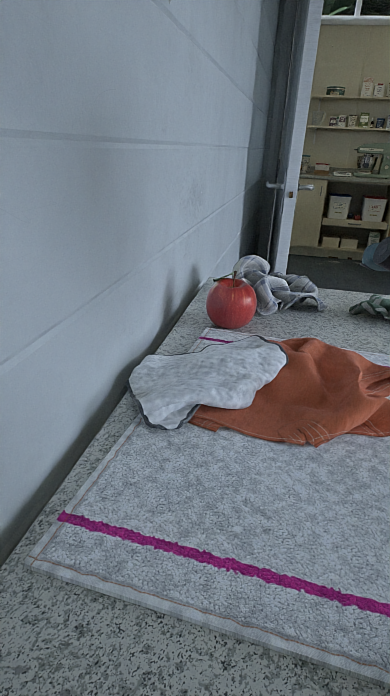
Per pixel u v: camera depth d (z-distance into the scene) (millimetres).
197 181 849
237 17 1043
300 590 292
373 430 461
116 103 440
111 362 520
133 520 338
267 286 793
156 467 394
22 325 328
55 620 270
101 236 446
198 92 765
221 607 278
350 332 729
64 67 339
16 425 338
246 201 1800
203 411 472
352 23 4928
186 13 634
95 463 401
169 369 533
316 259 5322
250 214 2053
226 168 1177
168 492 367
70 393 423
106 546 315
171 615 276
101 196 433
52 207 347
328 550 322
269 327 730
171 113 626
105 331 489
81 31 357
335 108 5277
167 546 318
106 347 498
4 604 277
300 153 1519
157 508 350
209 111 873
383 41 4948
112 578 292
